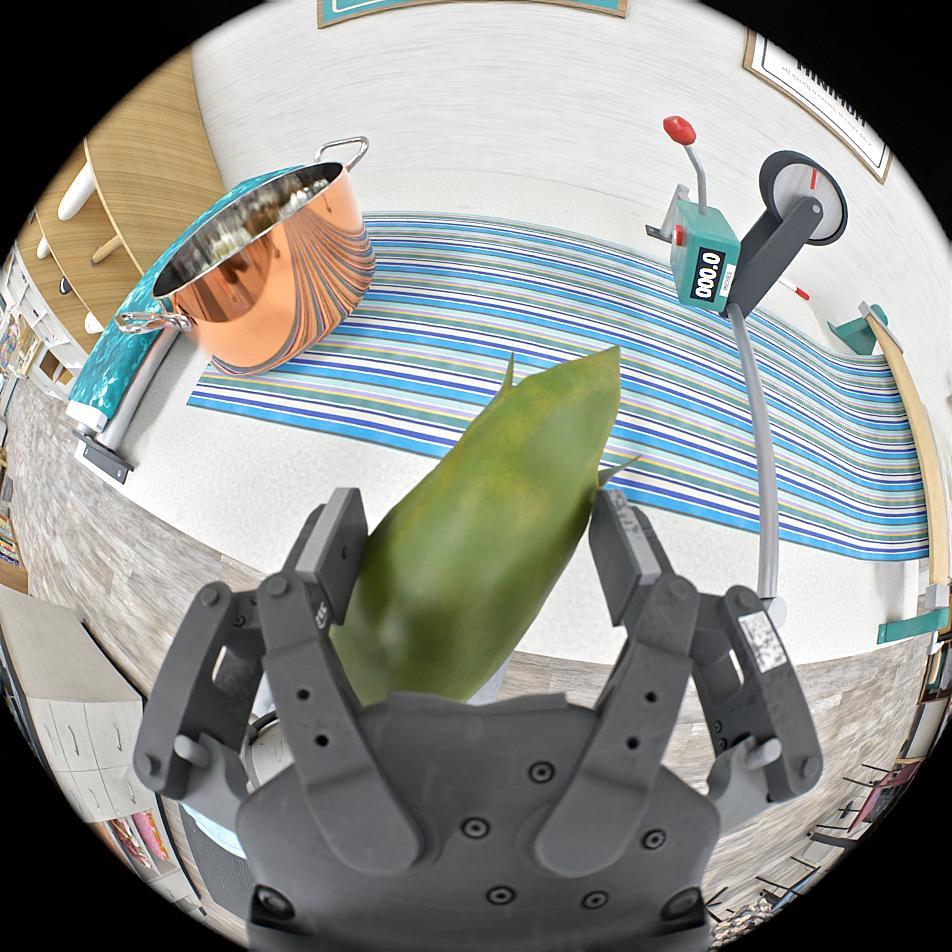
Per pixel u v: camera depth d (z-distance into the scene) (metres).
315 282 0.270
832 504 0.308
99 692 0.515
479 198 0.482
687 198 0.351
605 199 0.509
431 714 0.051
